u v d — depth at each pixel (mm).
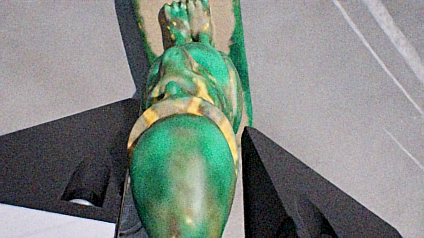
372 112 217
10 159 72
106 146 88
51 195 66
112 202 69
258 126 217
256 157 112
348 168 236
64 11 179
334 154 230
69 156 79
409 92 212
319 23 189
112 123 100
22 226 57
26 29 182
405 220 262
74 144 84
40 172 71
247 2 182
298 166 110
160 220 59
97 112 104
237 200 243
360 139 226
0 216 57
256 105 210
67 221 59
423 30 194
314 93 208
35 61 190
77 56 190
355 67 202
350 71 203
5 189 64
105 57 191
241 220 252
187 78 81
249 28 188
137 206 64
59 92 199
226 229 255
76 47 187
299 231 78
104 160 83
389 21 191
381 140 227
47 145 81
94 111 104
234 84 107
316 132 221
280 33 190
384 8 188
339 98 211
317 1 184
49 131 87
